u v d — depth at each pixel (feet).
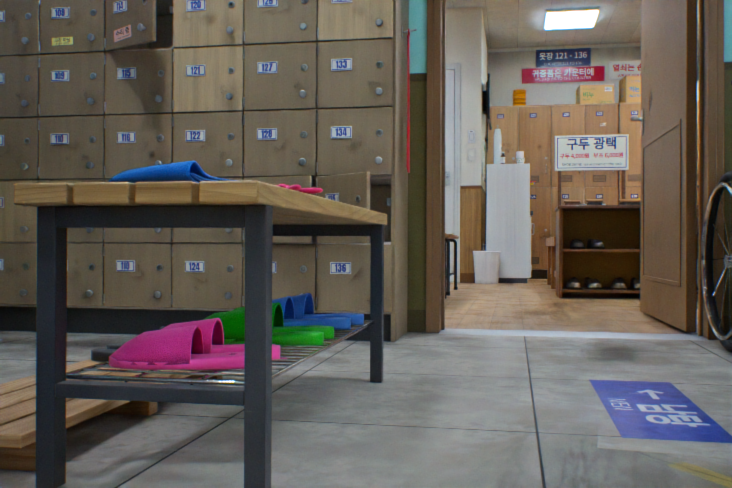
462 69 23.861
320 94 9.156
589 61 28.084
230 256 9.355
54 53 9.823
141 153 9.576
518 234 23.582
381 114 9.017
